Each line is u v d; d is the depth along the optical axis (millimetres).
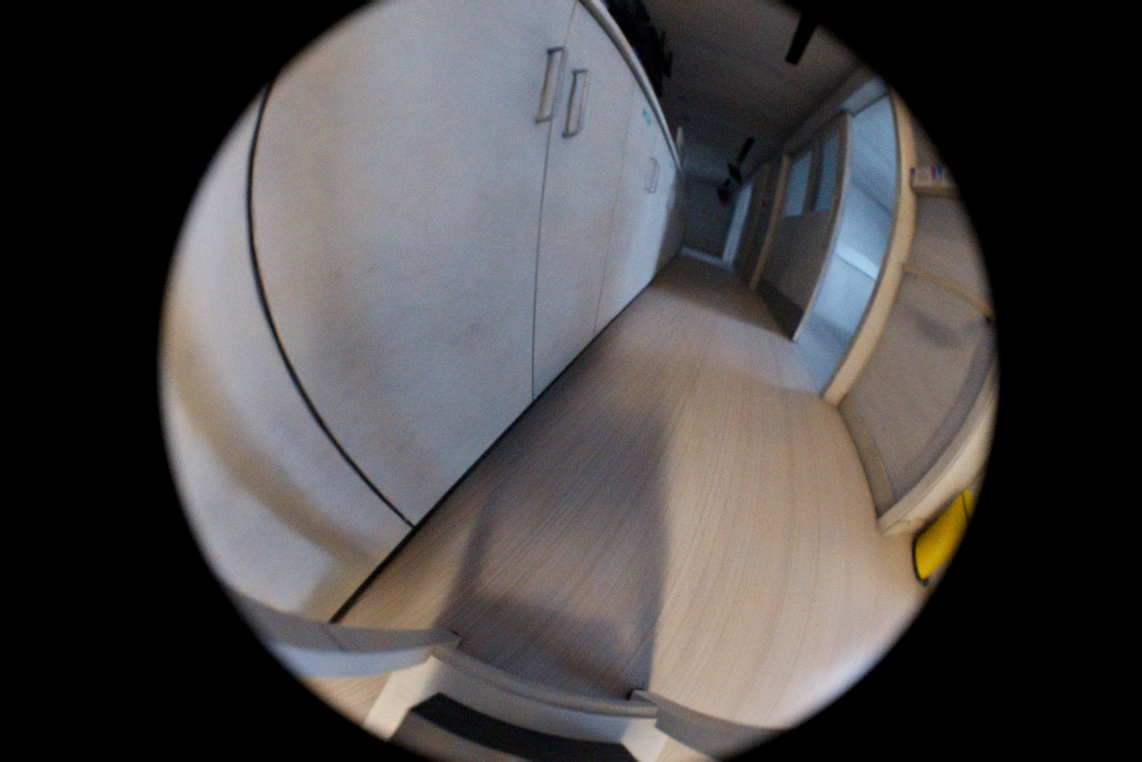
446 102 134
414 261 210
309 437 142
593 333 908
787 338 1651
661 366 1006
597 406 769
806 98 710
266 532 71
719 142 3006
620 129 466
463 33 74
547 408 735
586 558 402
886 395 545
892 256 444
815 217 1298
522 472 550
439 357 293
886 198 1117
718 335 1388
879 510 363
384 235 166
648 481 566
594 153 421
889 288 520
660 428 720
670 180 1311
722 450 663
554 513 477
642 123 566
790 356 1349
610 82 322
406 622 217
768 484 557
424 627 222
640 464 607
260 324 81
